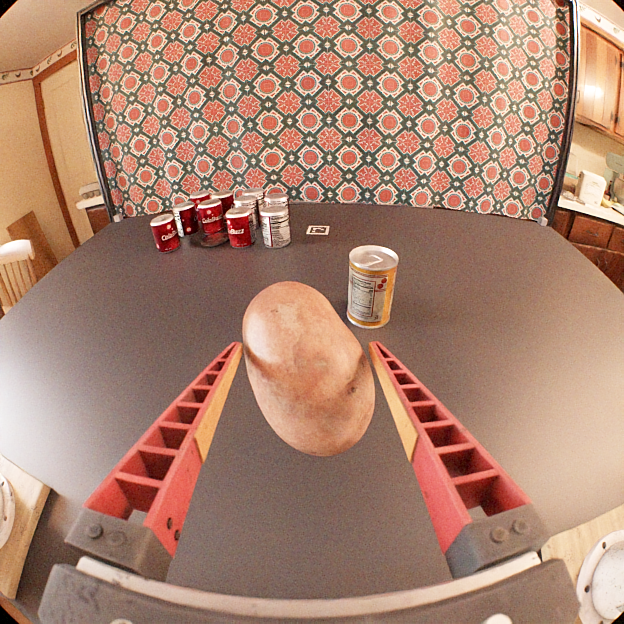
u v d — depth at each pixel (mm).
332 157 863
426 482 76
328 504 258
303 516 248
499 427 308
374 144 825
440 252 670
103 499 54
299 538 229
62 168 1615
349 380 146
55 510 209
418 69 654
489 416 323
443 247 691
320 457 301
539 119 669
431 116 744
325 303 171
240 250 698
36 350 427
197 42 624
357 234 749
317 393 138
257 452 307
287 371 142
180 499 67
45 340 452
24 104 1100
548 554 162
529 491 235
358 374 151
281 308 157
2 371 373
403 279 576
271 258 658
